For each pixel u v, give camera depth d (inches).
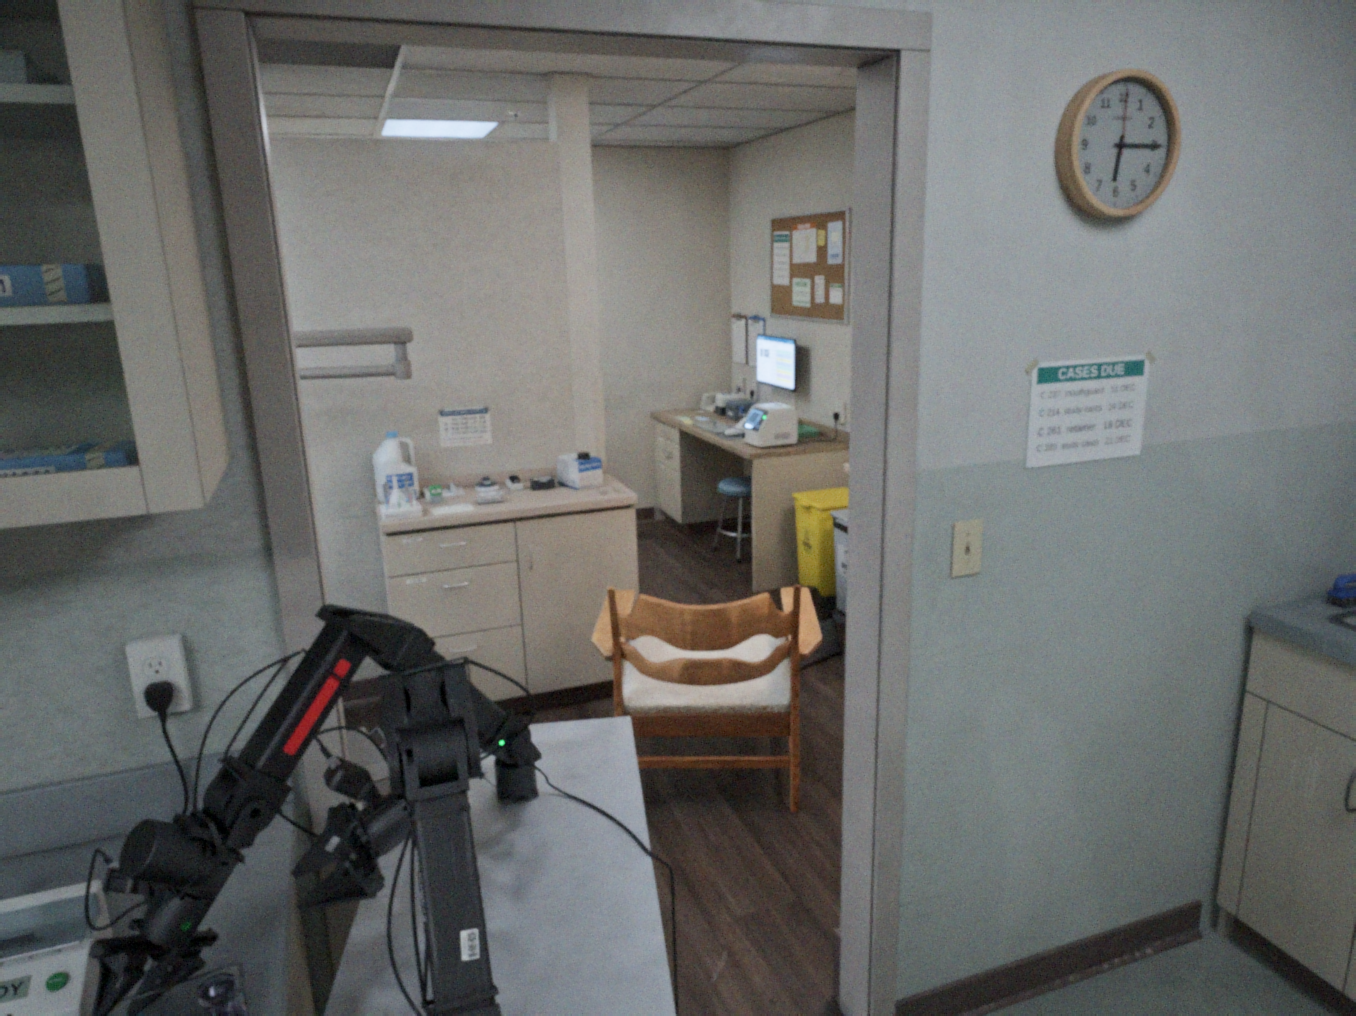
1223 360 78.71
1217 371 78.76
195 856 40.32
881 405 68.43
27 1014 40.05
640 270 237.05
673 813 118.47
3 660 51.96
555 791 56.19
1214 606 85.26
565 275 147.39
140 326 39.18
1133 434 76.92
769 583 197.58
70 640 52.90
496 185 140.68
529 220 143.53
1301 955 85.40
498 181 140.65
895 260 65.10
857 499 73.24
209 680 56.04
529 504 137.11
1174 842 90.98
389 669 48.23
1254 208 76.07
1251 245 76.87
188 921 40.82
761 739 136.22
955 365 69.45
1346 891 80.64
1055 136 67.93
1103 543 78.72
